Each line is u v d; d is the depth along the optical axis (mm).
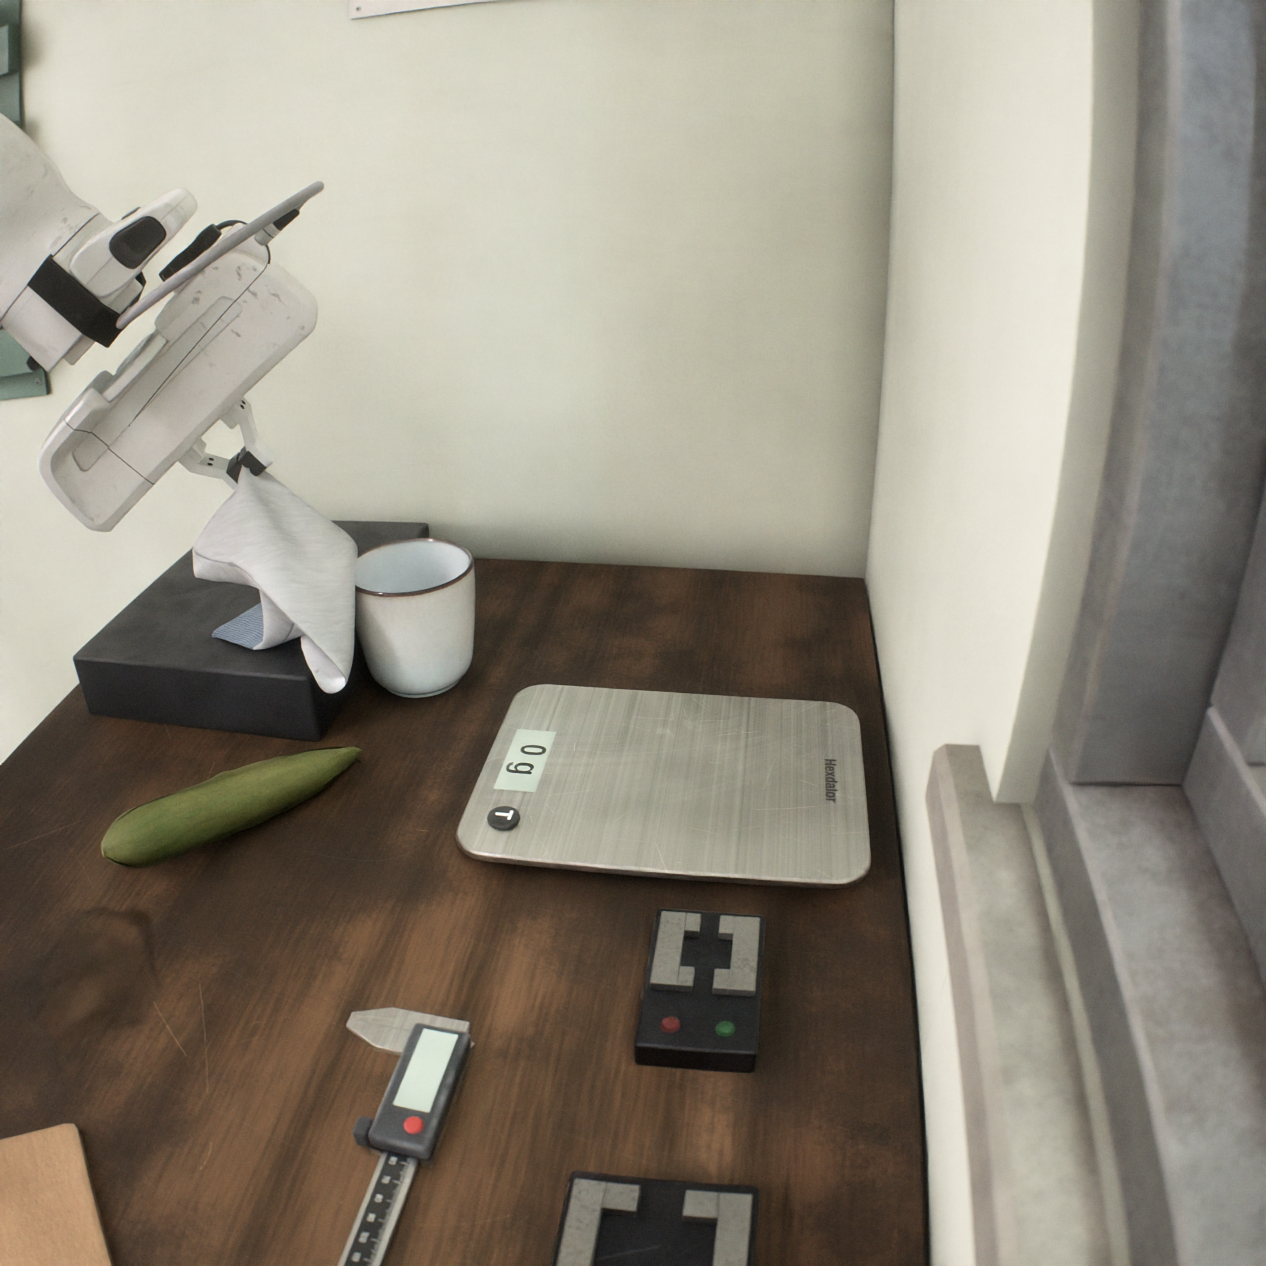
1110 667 275
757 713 623
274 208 459
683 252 731
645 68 662
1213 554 253
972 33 364
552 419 811
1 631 1006
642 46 653
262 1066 397
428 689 661
